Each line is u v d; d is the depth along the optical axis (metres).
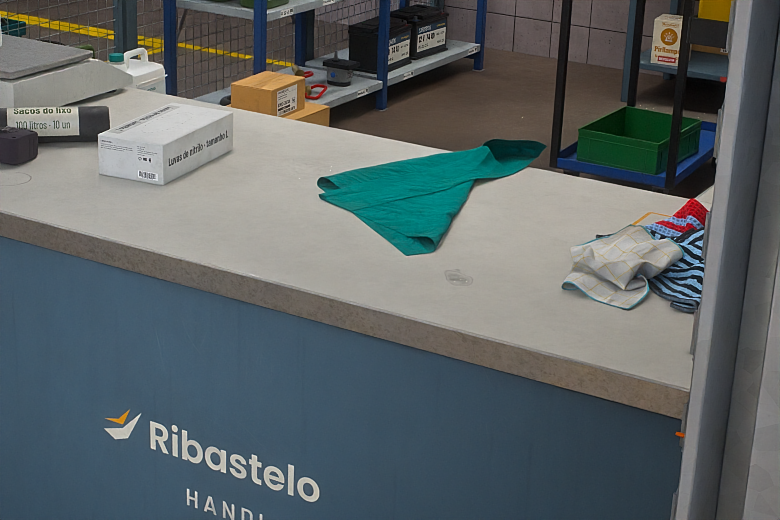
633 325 1.992
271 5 5.630
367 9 7.969
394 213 2.369
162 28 7.799
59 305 2.357
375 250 2.218
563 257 2.221
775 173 0.794
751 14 0.727
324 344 2.114
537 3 7.469
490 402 2.002
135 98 2.958
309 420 2.168
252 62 7.185
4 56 2.829
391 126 6.240
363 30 6.487
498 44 7.642
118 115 2.840
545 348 1.911
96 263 2.291
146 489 2.377
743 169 0.771
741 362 0.835
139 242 2.211
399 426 2.089
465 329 1.958
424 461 2.085
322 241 2.245
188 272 2.157
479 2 7.087
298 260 2.167
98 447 2.404
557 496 1.991
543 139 6.146
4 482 2.544
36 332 2.400
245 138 2.731
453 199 2.427
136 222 2.291
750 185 0.789
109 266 2.279
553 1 7.423
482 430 2.021
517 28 7.563
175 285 2.223
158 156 2.446
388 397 2.084
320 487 2.194
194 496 2.328
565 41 5.185
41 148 2.626
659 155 5.265
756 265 0.814
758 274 0.815
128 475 2.388
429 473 2.086
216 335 2.211
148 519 2.394
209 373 2.239
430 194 2.464
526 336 1.944
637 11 5.841
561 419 1.954
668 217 2.409
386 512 2.145
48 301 2.366
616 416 1.911
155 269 2.188
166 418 2.310
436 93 6.773
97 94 2.926
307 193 2.452
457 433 2.043
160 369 2.287
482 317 1.997
